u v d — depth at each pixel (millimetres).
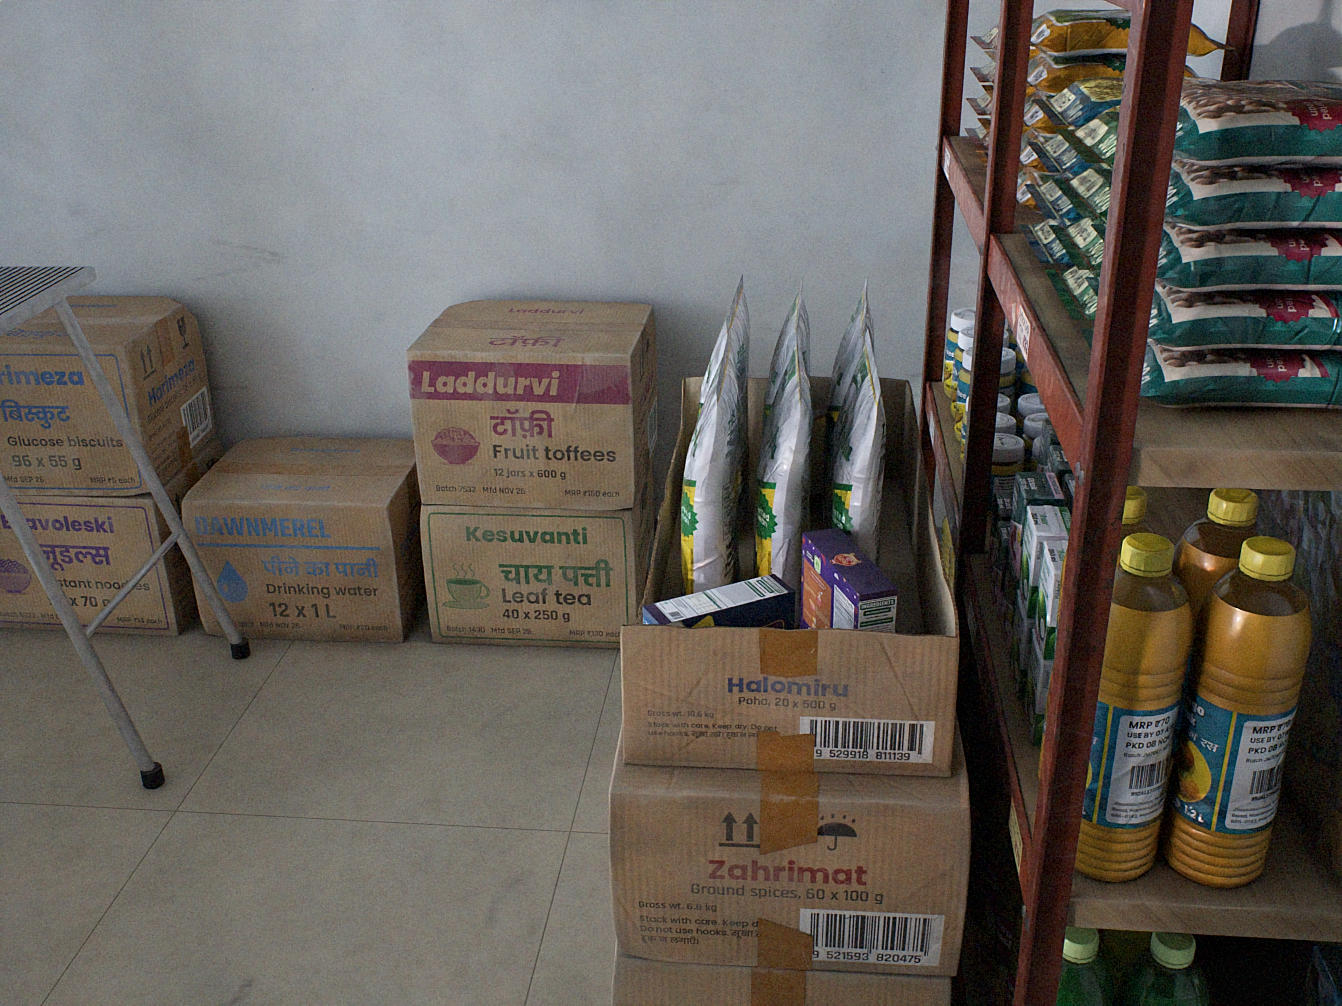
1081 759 956
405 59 2354
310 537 2370
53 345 2269
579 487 2280
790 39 2276
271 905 1823
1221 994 1454
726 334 1417
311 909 1815
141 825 1984
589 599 2377
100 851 1932
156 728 2214
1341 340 878
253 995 1675
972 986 1470
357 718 2231
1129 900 1013
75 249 2564
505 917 1795
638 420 2274
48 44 2405
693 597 1153
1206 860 1013
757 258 2440
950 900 1145
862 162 2350
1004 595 1360
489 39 2325
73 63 2415
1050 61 1412
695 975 1209
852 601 1169
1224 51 1833
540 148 2395
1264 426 890
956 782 1134
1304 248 858
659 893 1169
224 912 1812
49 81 2433
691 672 1119
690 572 1314
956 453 1806
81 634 1974
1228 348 896
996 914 1426
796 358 1338
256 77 2393
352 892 1844
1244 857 1008
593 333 2286
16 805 2032
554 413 2227
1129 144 767
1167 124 772
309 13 2337
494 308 2428
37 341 2292
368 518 2346
